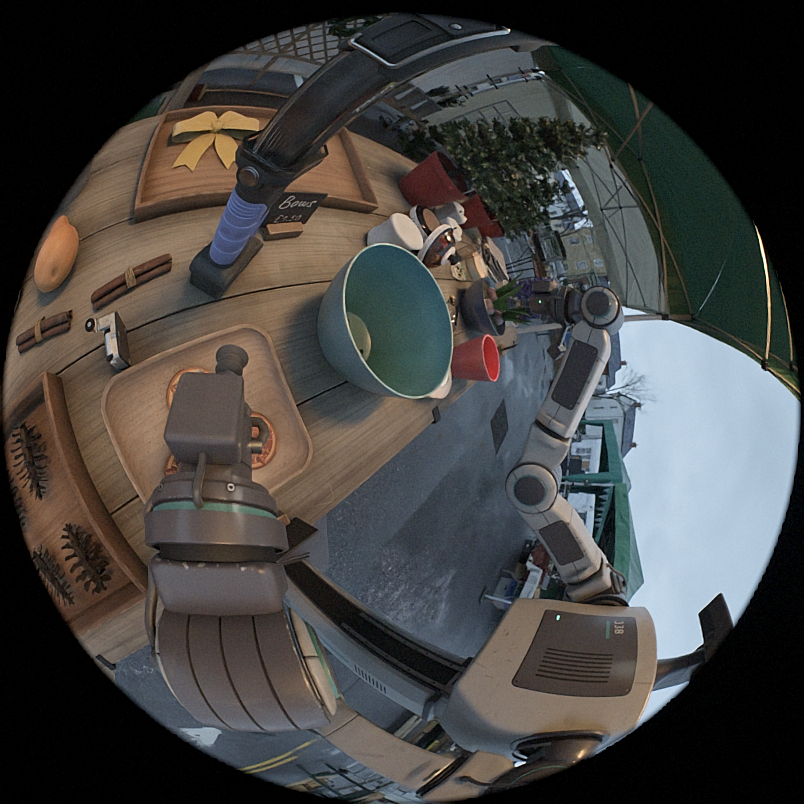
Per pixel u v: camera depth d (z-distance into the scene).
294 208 0.214
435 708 0.197
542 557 4.131
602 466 6.638
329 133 0.071
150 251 0.124
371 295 0.324
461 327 0.621
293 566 0.654
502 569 3.470
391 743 0.071
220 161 0.144
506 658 0.176
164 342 0.159
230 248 0.143
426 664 0.304
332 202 0.287
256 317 0.237
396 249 0.246
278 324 0.259
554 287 0.335
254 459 0.226
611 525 3.951
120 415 0.120
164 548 0.051
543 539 0.351
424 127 1.310
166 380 0.160
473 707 0.114
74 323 0.066
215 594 0.052
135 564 0.097
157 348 0.153
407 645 0.361
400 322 0.353
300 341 0.283
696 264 0.617
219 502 0.070
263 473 0.237
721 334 0.460
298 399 0.281
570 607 0.249
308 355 0.292
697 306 0.804
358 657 0.327
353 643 0.362
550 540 0.342
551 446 0.332
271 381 0.248
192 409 0.073
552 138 0.205
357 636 0.383
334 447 0.319
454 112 1.328
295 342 0.277
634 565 2.511
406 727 1.173
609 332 0.270
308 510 0.282
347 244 0.334
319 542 0.786
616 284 3.036
